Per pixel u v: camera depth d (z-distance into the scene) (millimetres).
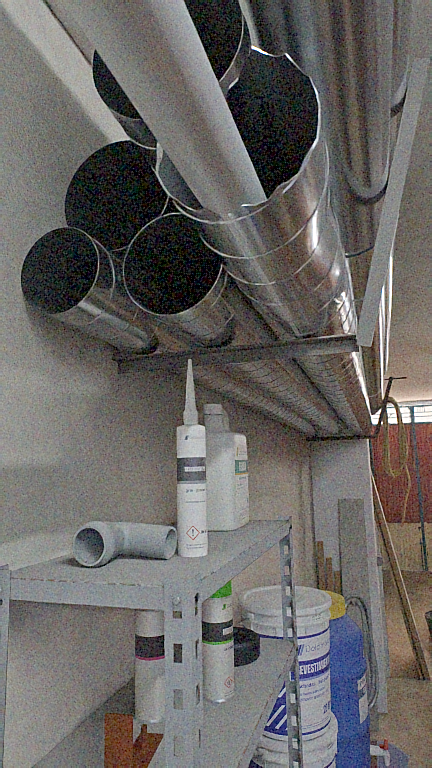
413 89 940
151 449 1228
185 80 326
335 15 537
